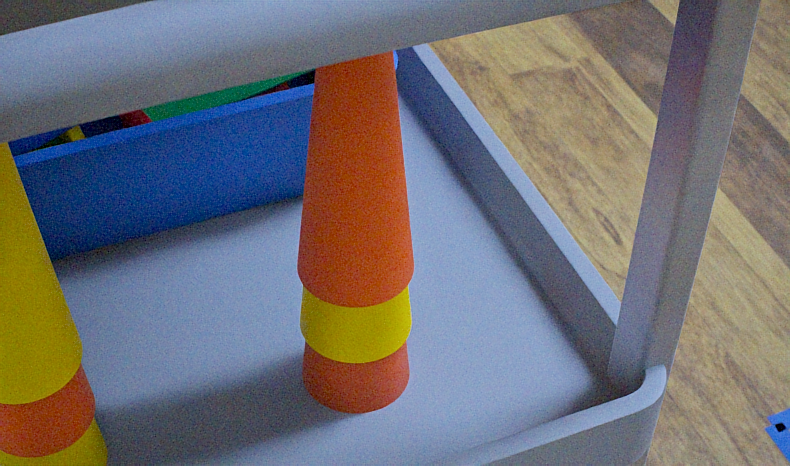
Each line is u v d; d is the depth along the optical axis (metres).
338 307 0.660
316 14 0.317
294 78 0.935
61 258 0.796
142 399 0.715
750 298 1.514
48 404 0.613
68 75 0.299
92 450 0.661
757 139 1.740
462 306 0.775
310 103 0.777
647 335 0.677
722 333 1.471
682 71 0.575
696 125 0.578
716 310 1.498
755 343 1.460
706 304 1.505
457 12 0.331
